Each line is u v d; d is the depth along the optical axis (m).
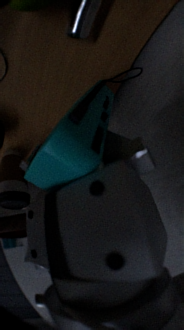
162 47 0.110
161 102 0.138
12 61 0.058
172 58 0.105
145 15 0.066
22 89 0.096
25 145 0.171
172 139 0.135
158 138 0.151
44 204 0.051
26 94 0.105
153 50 0.123
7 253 0.667
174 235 0.137
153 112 0.151
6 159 0.135
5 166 0.127
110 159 0.061
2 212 0.186
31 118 0.139
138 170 0.068
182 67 0.100
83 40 0.084
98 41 0.092
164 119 0.139
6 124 0.116
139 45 0.113
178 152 0.130
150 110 0.155
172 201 0.141
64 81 0.123
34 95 0.114
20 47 0.051
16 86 0.087
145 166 0.067
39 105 0.131
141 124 0.172
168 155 0.142
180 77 0.107
